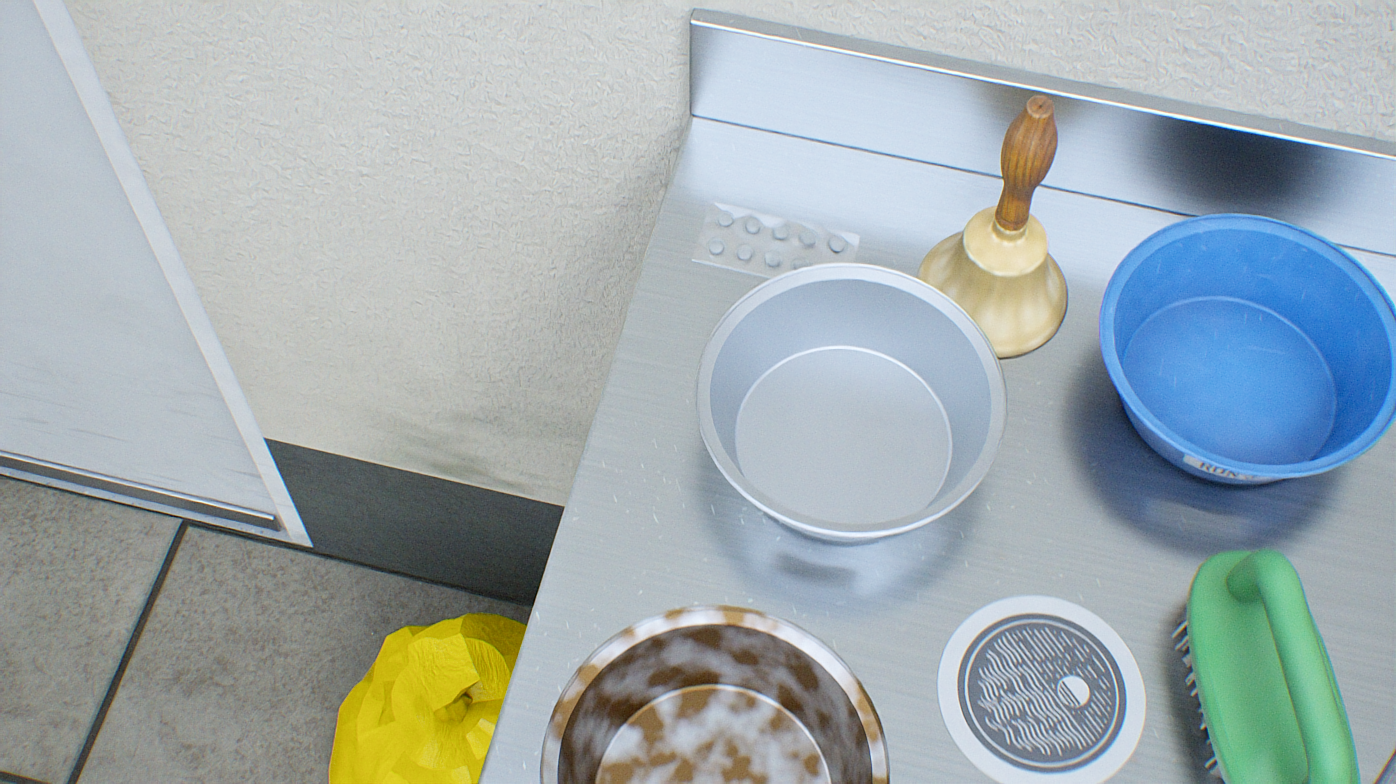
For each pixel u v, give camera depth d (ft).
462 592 5.856
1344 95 2.887
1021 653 2.767
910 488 2.903
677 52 3.213
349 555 5.899
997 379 2.829
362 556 5.877
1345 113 2.922
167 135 3.894
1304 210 3.100
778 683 2.685
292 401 4.946
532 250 3.932
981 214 2.971
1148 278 2.996
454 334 4.365
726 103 3.243
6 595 5.845
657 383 3.012
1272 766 2.553
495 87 3.442
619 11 3.155
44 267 4.695
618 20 3.177
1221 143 3.003
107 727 5.620
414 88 3.512
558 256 3.926
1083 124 3.048
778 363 3.019
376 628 5.790
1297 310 3.042
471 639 4.889
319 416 4.989
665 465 2.933
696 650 2.668
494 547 5.516
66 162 4.185
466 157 3.677
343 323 4.461
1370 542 2.868
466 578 5.813
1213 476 2.880
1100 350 3.048
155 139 3.921
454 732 4.778
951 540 2.867
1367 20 2.734
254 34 3.488
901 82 3.071
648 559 2.848
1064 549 2.860
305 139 3.770
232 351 4.763
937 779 2.669
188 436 5.456
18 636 5.774
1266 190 3.079
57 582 5.869
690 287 3.109
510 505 5.199
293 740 5.599
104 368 5.168
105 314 4.851
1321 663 2.468
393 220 3.968
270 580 5.873
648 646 2.627
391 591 5.856
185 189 4.078
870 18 3.008
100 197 4.291
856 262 3.137
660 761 2.671
